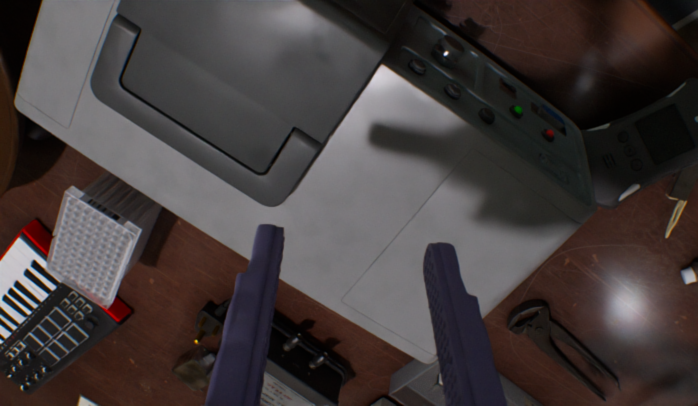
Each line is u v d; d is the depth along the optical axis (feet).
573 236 1.672
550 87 1.457
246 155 1.115
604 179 1.386
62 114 1.196
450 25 1.422
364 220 1.203
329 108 1.035
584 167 1.253
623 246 1.660
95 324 2.090
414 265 1.241
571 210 1.109
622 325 1.812
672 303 1.734
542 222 1.134
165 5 0.982
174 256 1.983
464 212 1.153
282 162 1.110
